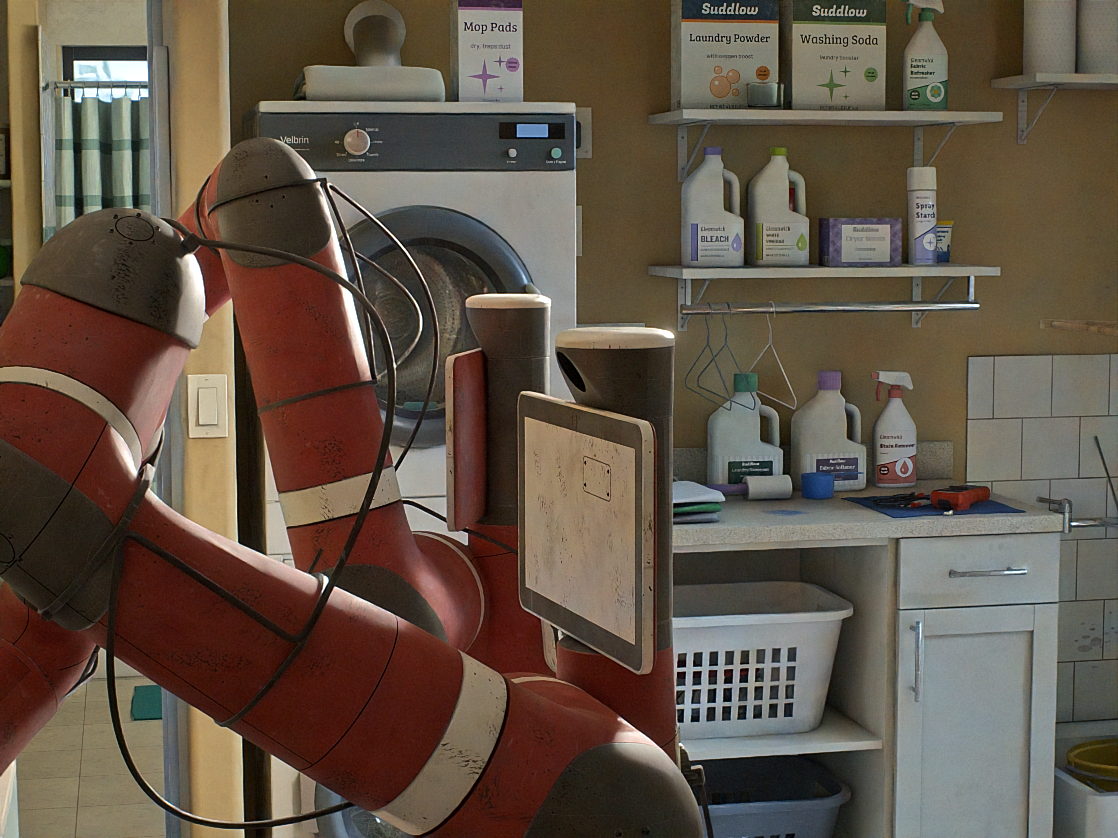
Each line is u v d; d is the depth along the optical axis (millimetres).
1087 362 4978
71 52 7519
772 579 4858
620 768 1211
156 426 1177
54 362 1118
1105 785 4679
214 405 3724
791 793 4714
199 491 3745
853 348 4863
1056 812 4589
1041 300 4947
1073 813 4504
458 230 3891
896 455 4765
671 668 1436
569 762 1189
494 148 3933
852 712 4532
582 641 1424
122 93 7634
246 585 1117
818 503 4525
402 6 4576
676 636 4297
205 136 3685
